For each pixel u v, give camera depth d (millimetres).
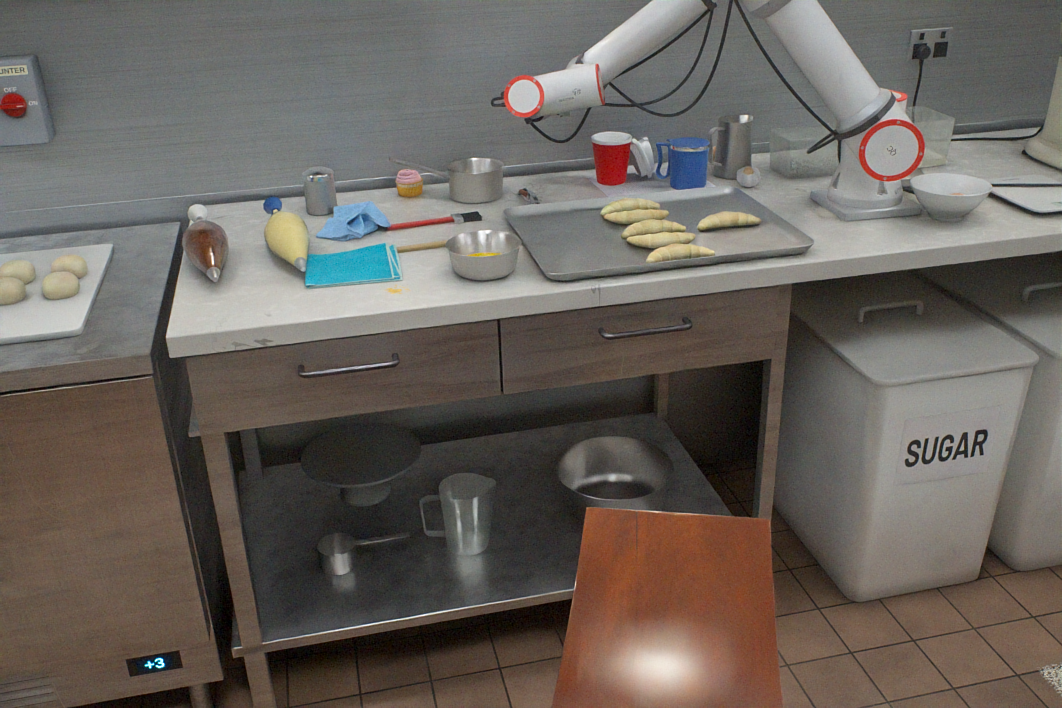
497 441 2645
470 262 1800
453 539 2270
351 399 1788
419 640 2309
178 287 1846
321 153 2321
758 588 1336
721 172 2352
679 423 2857
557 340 1831
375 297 1776
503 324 1793
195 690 2078
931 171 2356
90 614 1855
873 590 2368
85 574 1819
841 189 2090
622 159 2298
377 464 2354
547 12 2302
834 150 2544
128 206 2274
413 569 2178
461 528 2306
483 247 1913
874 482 2218
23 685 1944
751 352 1936
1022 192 2138
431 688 2174
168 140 2234
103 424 1708
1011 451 2396
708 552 1392
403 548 2246
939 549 2356
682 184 2267
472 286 1808
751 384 2857
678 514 1448
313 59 2231
